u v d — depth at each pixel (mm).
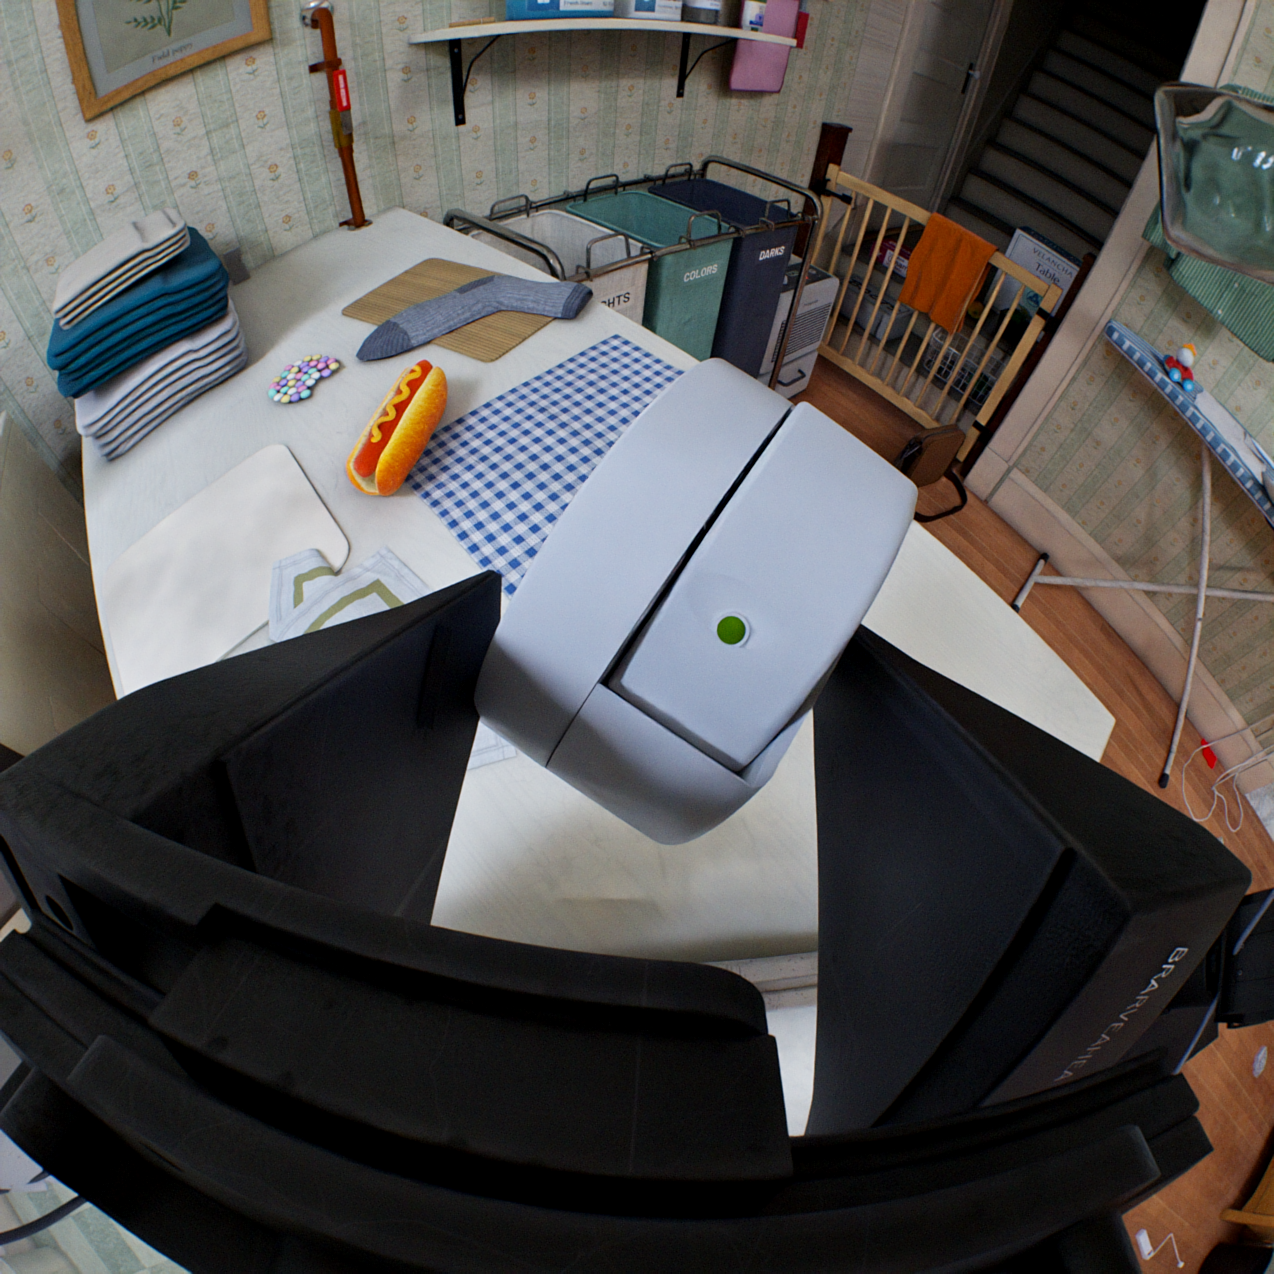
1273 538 885
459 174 823
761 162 1269
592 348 553
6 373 429
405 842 69
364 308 588
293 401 504
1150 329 934
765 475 73
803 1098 256
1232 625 1119
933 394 1811
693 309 1057
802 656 74
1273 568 918
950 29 1091
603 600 73
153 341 417
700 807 81
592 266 1002
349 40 465
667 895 317
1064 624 1516
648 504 72
